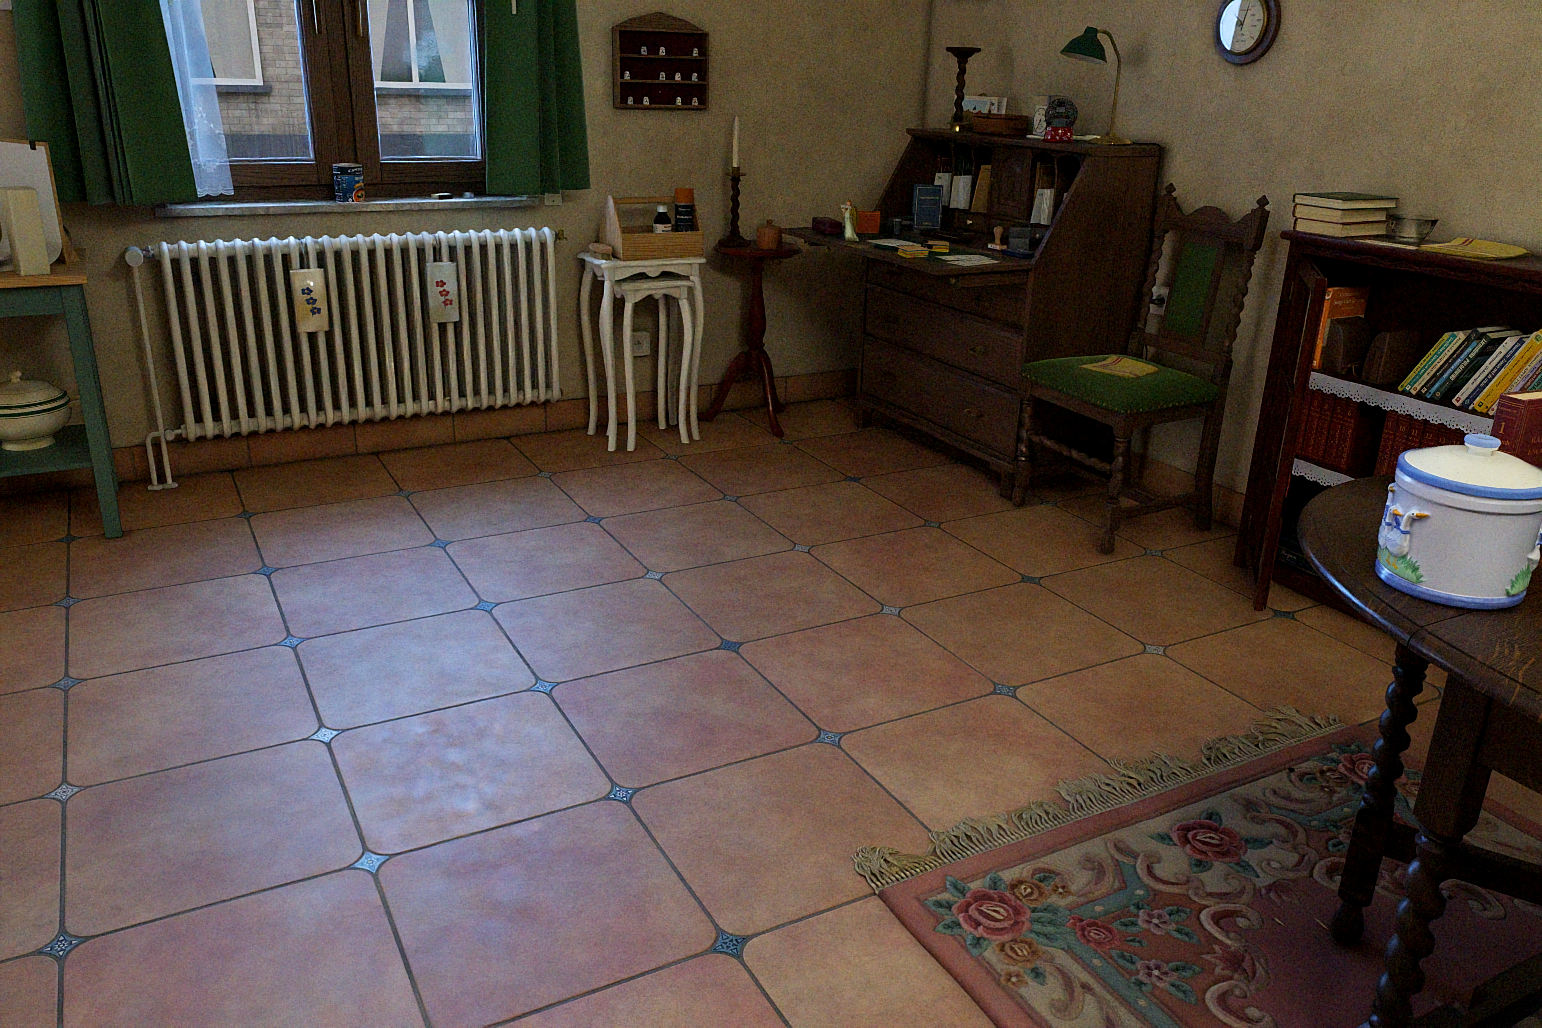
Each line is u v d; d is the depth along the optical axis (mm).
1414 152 2940
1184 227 3487
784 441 4293
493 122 3645
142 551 3196
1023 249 3668
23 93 3107
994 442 3796
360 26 3653
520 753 2324
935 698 2574
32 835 2040
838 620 2922
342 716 2434
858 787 2248
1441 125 2871
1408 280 2974
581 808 2160
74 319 3061
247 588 2996
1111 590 3139
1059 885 1968
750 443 4259
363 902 1904
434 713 2456
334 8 3670
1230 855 2056
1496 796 2282
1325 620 3003
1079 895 1947
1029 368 3548
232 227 3612
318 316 3627
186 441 3738
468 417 4152
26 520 3378
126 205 3461
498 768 2273
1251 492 3239
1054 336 3637
